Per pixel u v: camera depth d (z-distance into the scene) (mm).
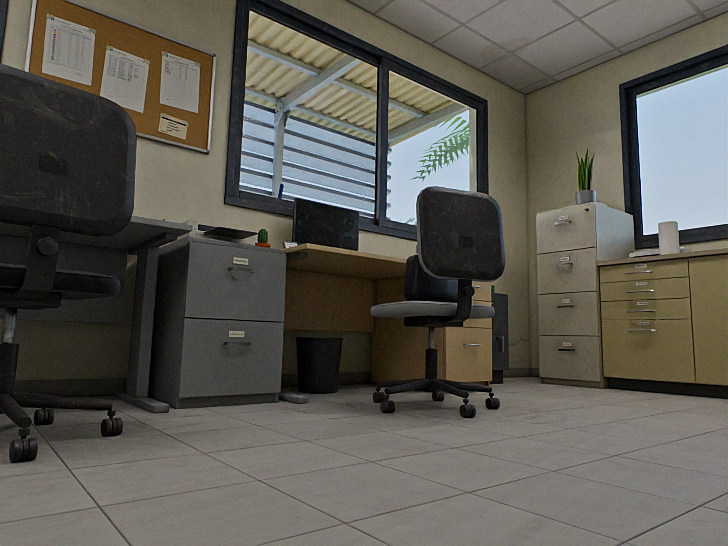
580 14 3752
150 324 2210
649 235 3974
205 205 2867
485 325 3138
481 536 785
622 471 1212
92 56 2555
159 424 1697
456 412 2157
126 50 2662
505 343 3731
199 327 2124
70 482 1017
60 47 2469
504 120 4738
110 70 2603
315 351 2768
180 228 1991
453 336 2950
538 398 2787
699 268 3117
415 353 3088
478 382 3110
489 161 4538
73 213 1289
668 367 3196
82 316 2350
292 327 3030
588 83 4479
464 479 1109
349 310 3303
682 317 3163
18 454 1152
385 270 3028
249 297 2276
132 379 2207
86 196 1319
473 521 850
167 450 1318
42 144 1267
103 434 1472
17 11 2384
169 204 2742
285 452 1329
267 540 749
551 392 3153
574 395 2998
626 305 3436
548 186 4687
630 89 4208
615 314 3487
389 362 3263
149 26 2763
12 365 1396
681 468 1259
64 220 1274
